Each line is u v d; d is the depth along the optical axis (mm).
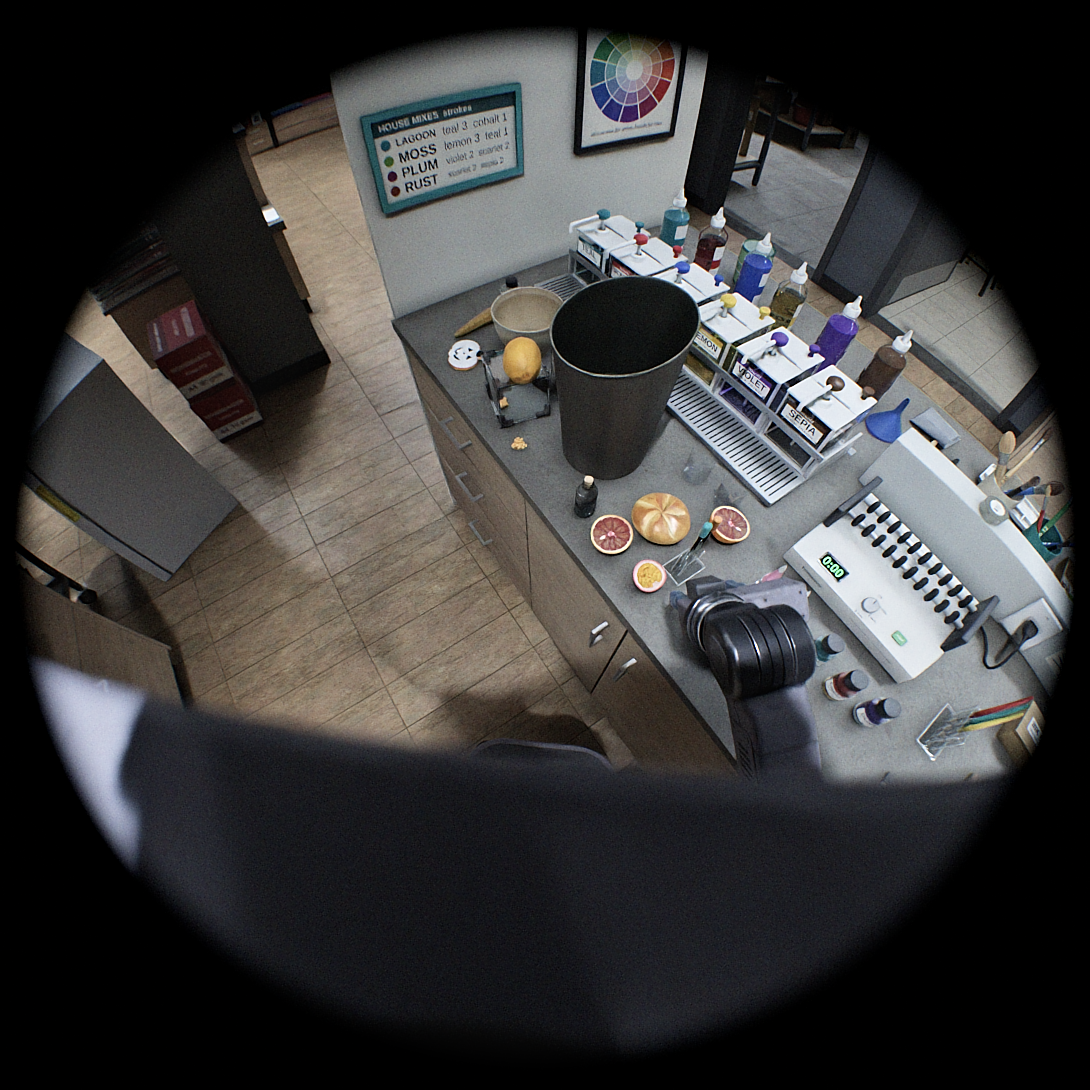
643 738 1167
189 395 1809
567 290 1153
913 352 2442
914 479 789
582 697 1572
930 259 2422
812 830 83
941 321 2614
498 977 72
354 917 76
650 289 736
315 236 2957
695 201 3103
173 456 1544
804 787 87
